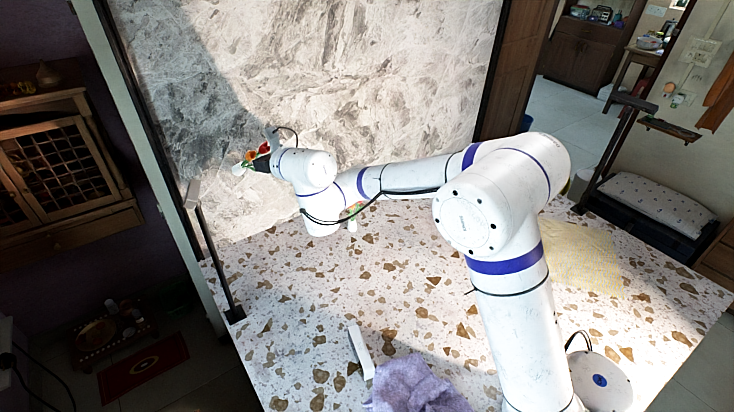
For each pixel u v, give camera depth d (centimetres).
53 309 197.6
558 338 65.7
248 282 139.9
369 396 108.6
